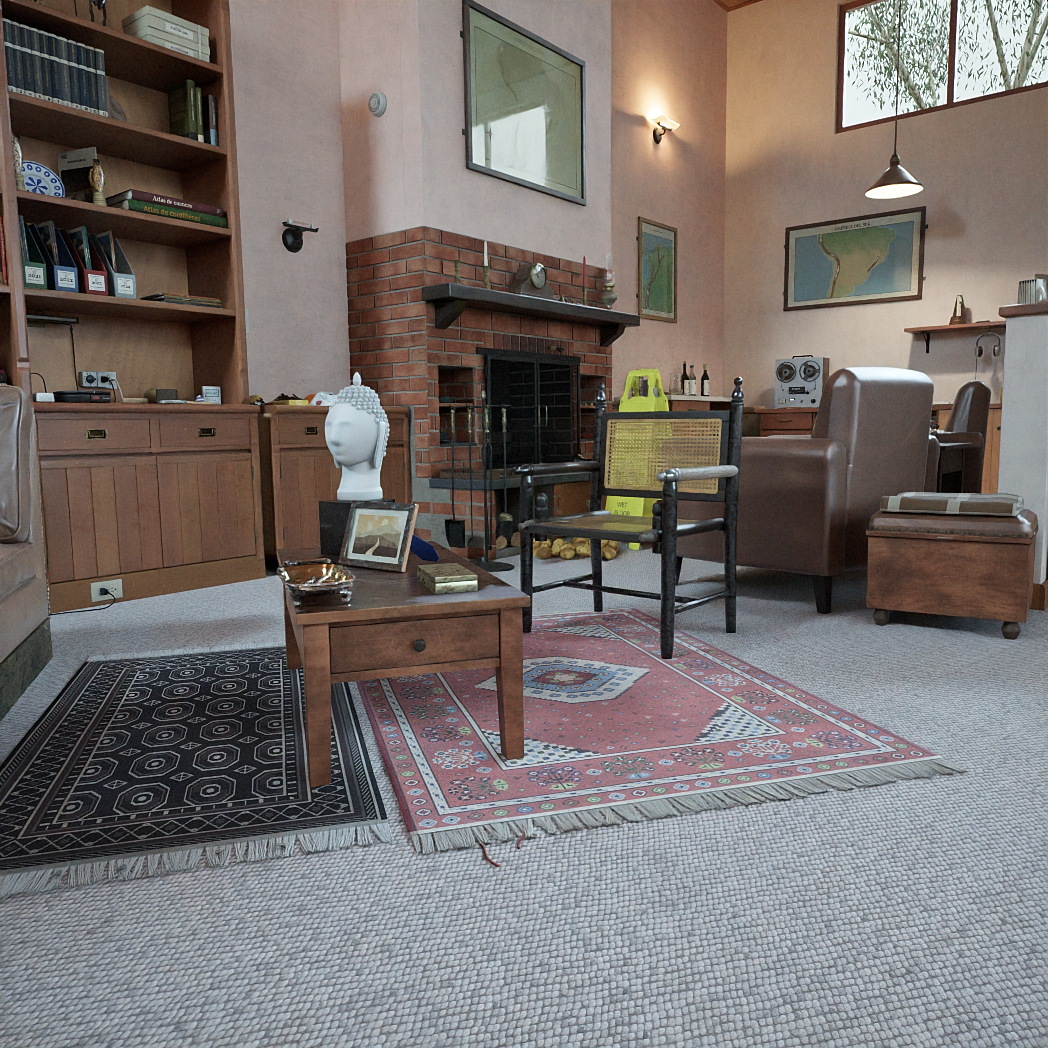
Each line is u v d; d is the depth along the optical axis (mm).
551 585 2823
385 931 1139
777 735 1819
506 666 1683
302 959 1081
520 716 1704
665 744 1776
